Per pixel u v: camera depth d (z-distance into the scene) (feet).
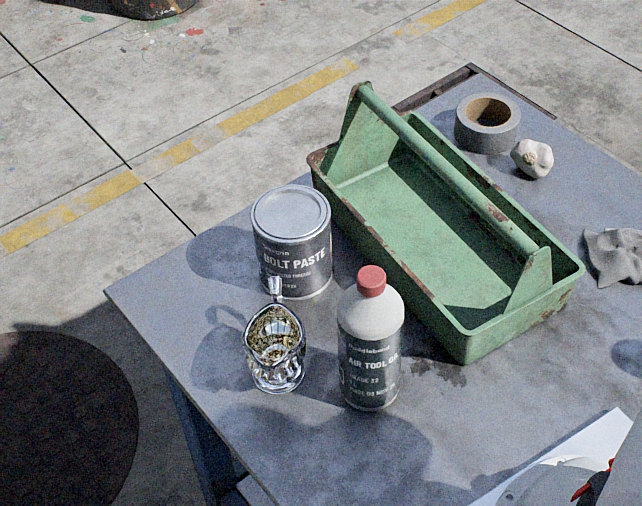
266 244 3.817
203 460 5.168
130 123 9.320
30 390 7.108
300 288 4.004
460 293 4.051
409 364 3.814
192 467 6.611
